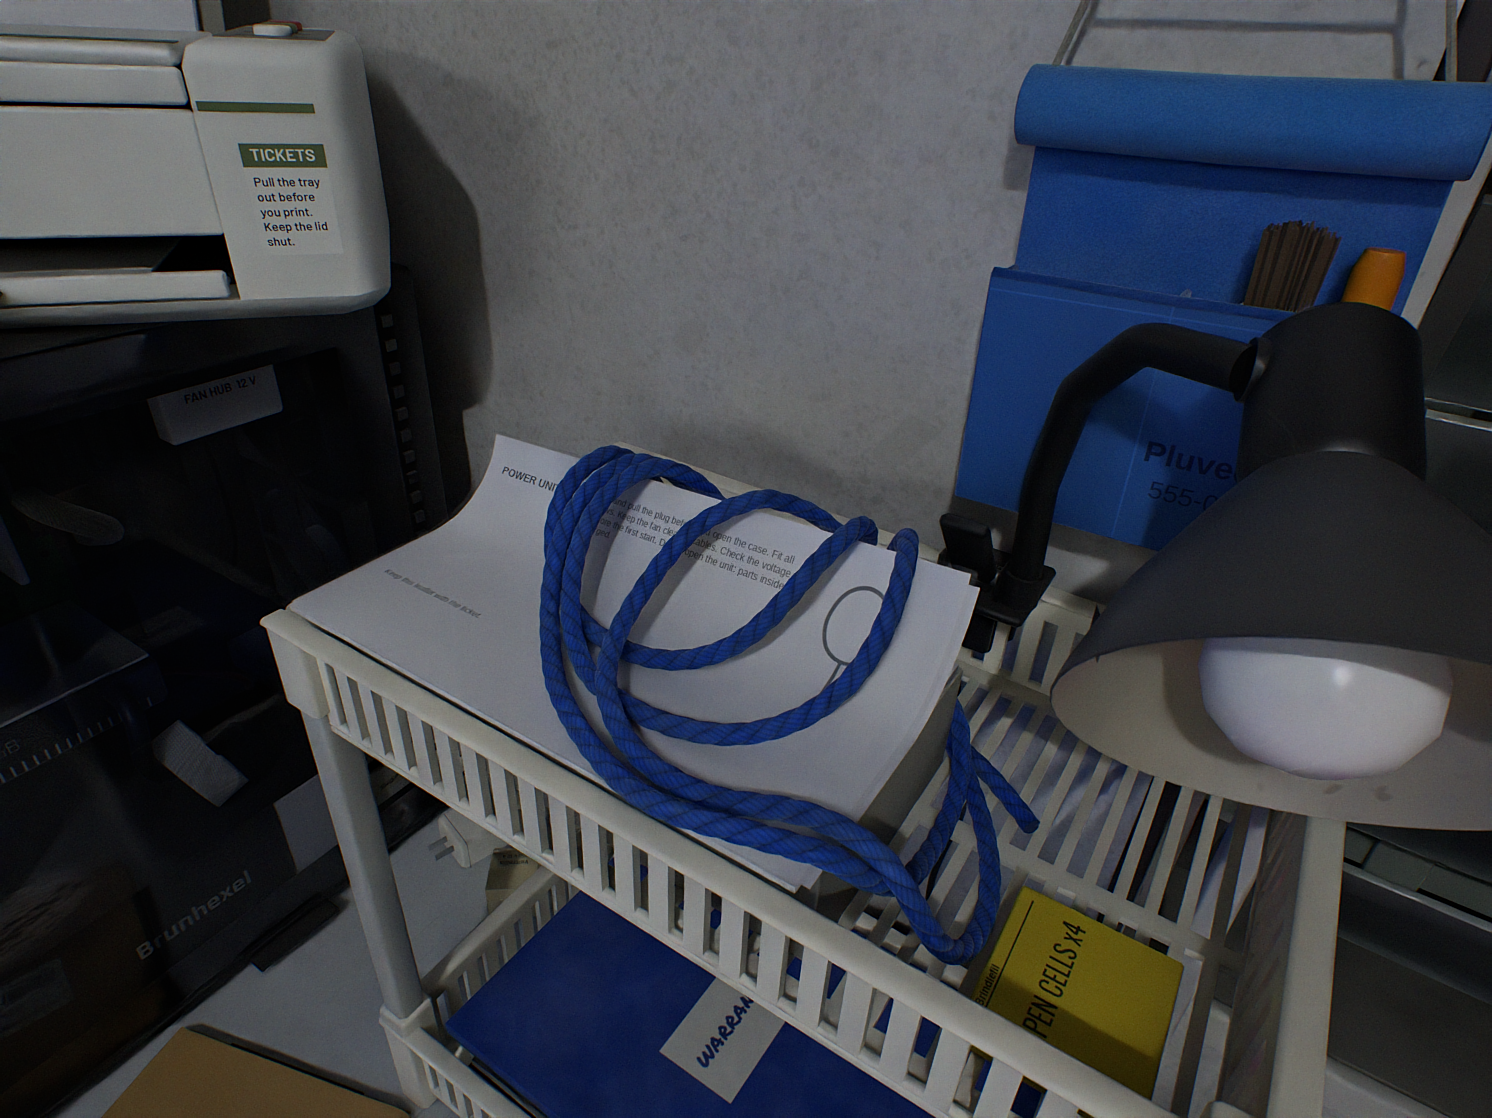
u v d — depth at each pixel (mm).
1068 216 376
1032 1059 237
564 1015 549
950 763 410
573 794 308
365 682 354
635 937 597
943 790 578
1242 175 338
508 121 539
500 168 558
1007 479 406
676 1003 559
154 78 387
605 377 585
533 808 338
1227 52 338
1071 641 433
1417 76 312
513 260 586
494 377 646
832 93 425
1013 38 374
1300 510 210
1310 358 251
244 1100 569
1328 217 329
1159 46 348
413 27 548
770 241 477
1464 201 344
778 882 280
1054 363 374
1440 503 212
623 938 596
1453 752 246
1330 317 255
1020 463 400
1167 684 280
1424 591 179
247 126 406
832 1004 307
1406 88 289
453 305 637
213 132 403
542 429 641
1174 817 388
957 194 414
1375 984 540
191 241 510
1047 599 431
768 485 549
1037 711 444
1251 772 278
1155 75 325
